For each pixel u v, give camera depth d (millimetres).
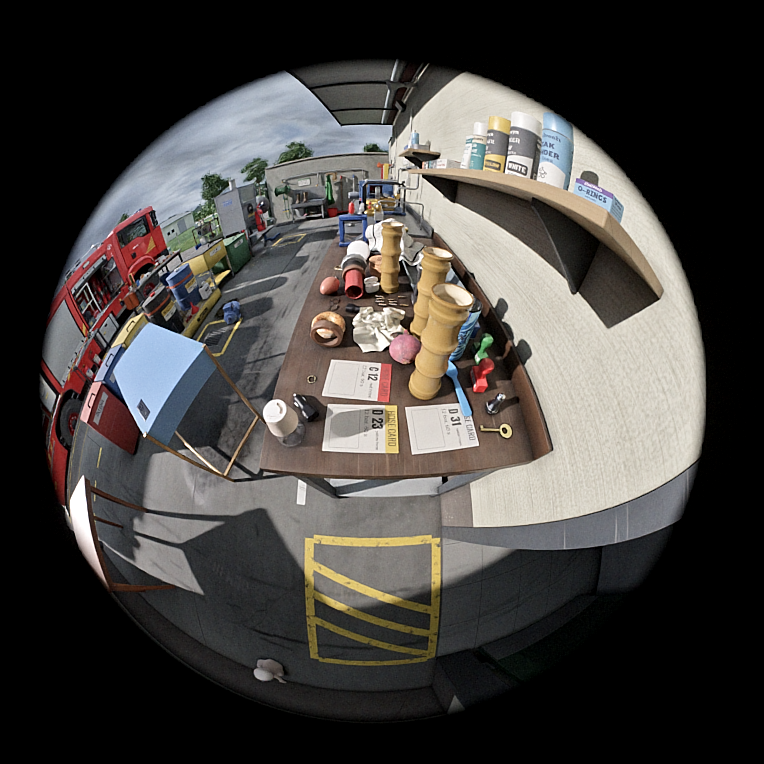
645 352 113
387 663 473
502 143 148
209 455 1205
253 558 870
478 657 400
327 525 1035
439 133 532
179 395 648
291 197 4051
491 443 421
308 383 501
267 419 331
